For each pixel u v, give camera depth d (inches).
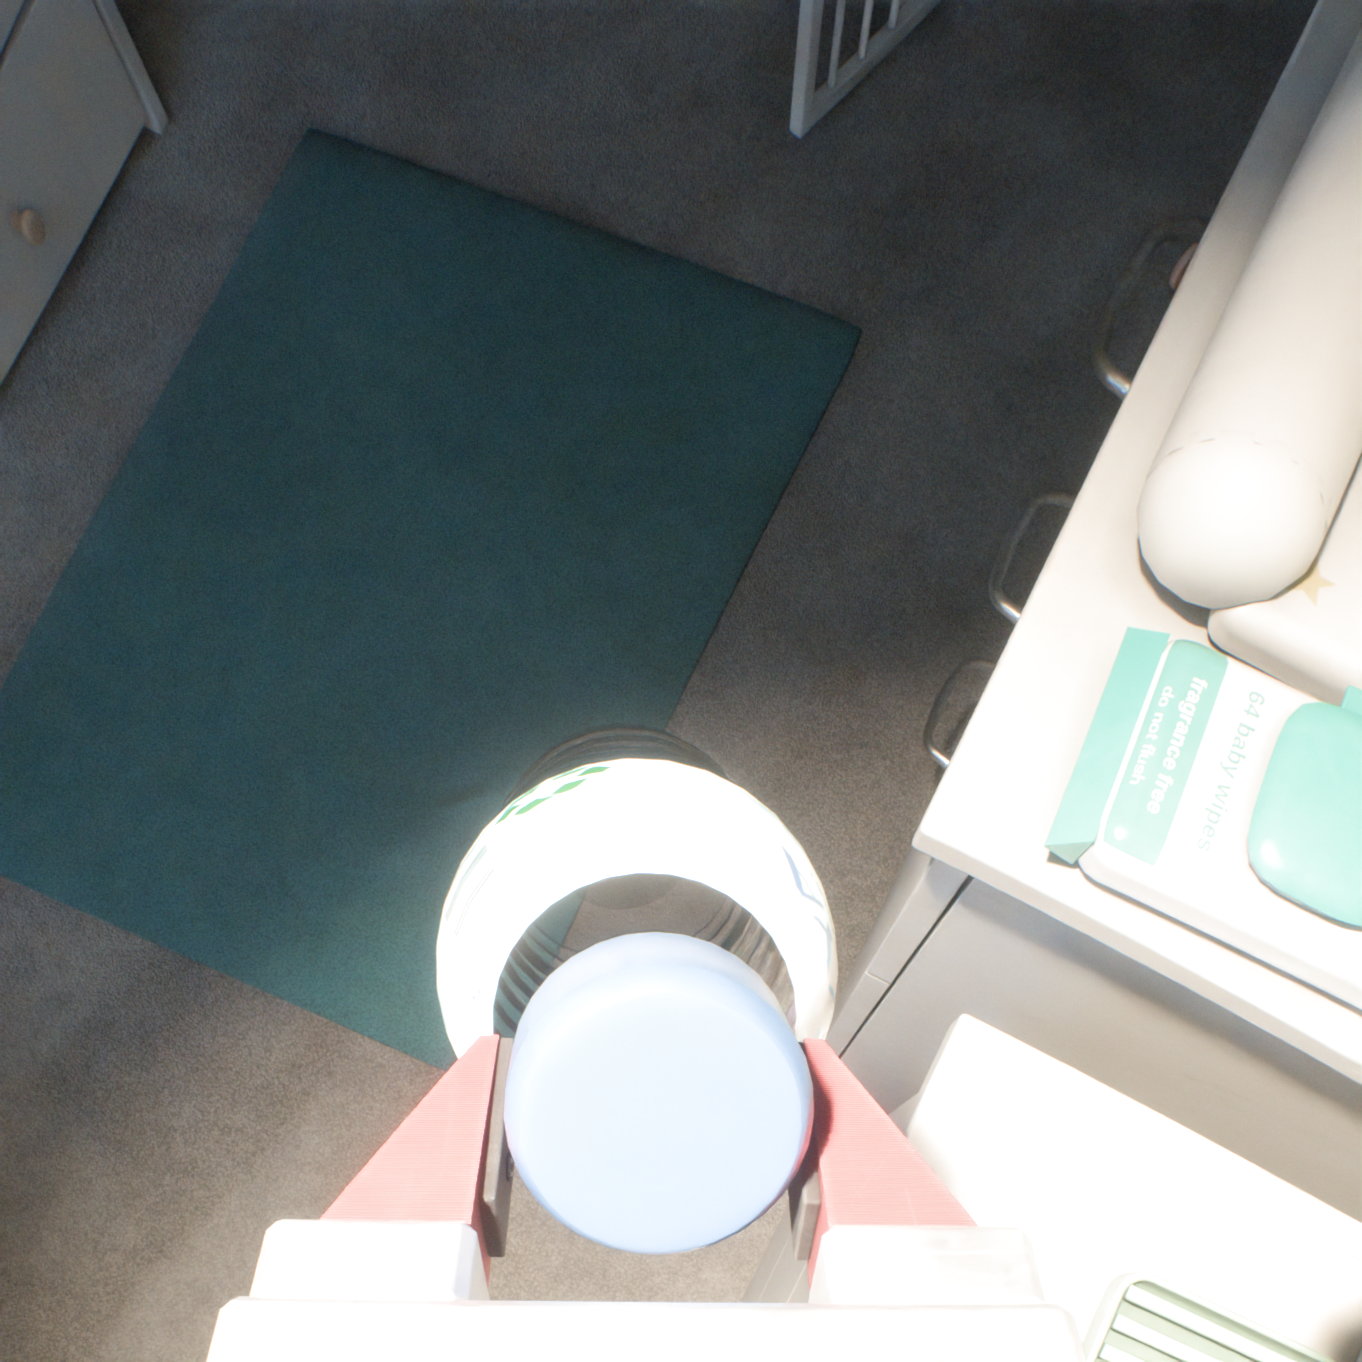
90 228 53.69
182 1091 52.01
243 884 51.90
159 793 52.12
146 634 52.42
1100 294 52.76
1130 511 17.10
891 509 52.48
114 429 53.26
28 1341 51.74
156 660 52.36
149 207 53.68
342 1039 51.98
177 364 53.34
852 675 52.21
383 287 52.90
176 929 51.87
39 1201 51.95
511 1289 51.50
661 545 52.17
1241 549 14.81
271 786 52.03
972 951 22.17
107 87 50.30
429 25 53.79
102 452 53.23
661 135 53.39
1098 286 52.78
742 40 53.52
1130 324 52.68
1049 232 52.91
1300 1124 21.93
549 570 52.21
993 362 52.70
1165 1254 16.71
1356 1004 16.29
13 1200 51.97
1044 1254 17.91
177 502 52.65
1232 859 15.38
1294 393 14.16
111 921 51.94
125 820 52.10
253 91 53.81
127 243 53.63
